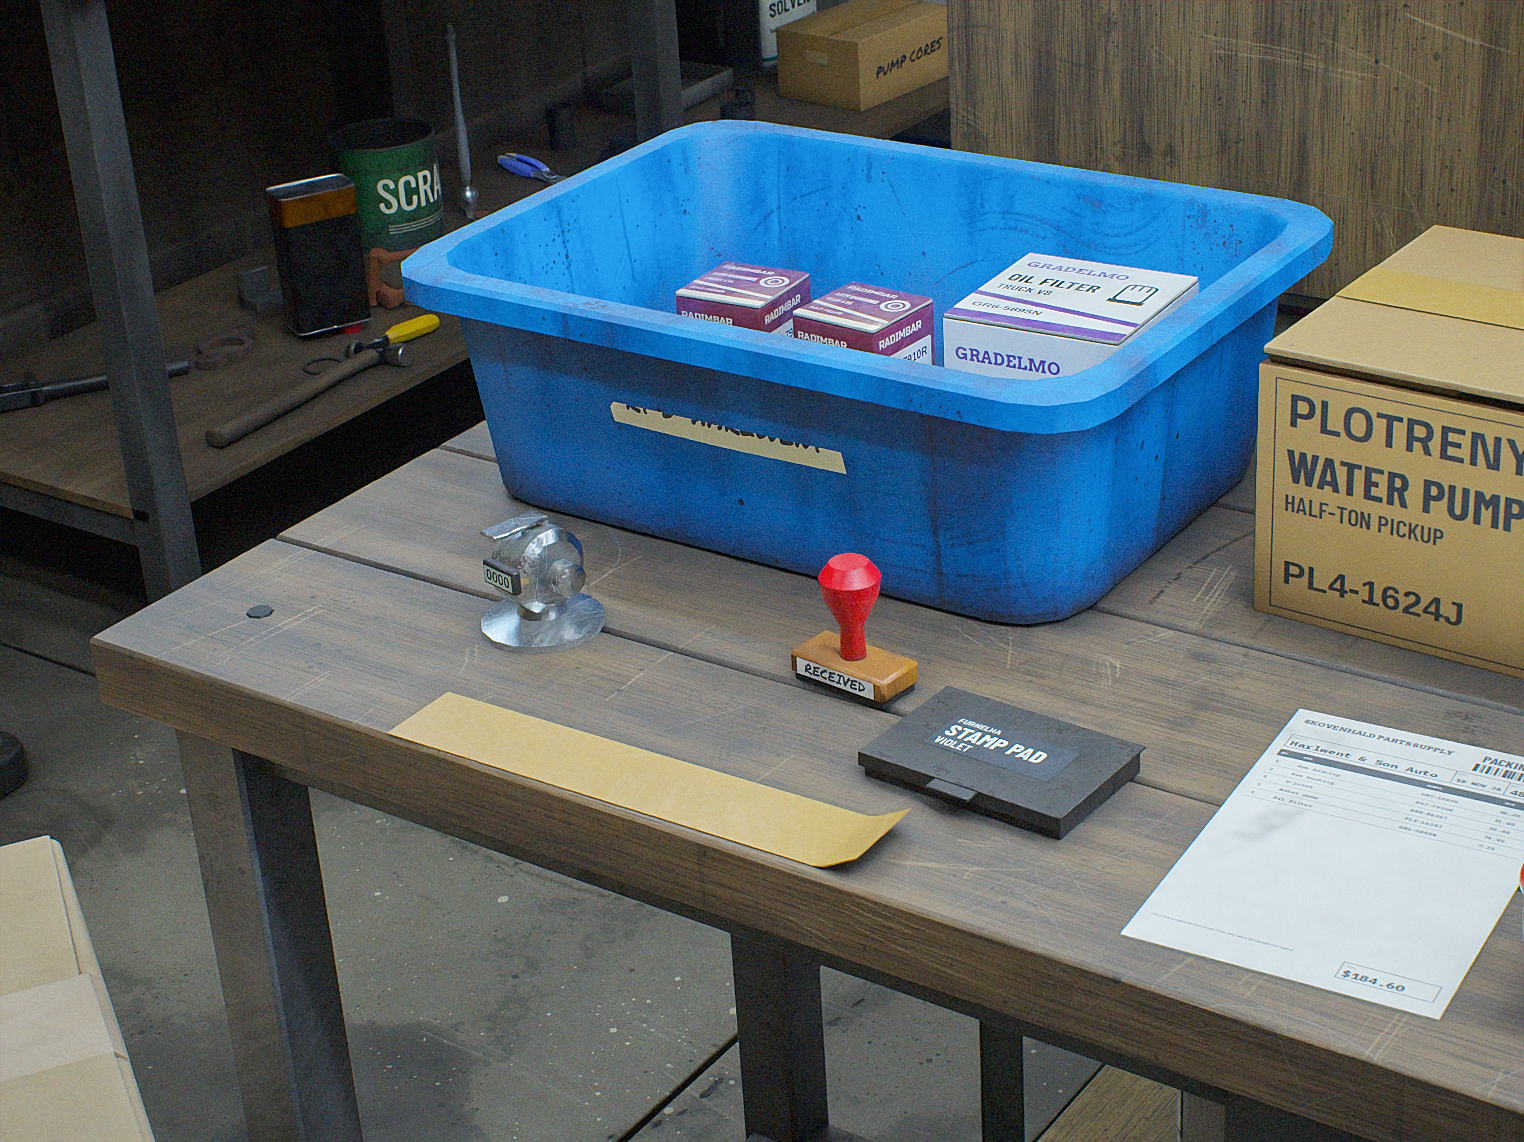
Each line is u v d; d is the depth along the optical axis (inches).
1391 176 61.15
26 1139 63.57
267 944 59.33
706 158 68.02
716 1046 99.25
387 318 145.13
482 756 51.92
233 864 58.79
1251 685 52.68
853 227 66.95
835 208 67.09
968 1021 99.70
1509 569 51.45
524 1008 102.14
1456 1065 41.57
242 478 148.94
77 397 137.47
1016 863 47.45
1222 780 49.55
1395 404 51.54
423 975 104.52
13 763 118.85
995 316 57.48
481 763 51.75
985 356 57.68
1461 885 45.91
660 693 53.83
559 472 60.95
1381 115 60.69
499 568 55.45
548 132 170.62
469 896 109.38
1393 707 51.58
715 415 57.15
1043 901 46.32
